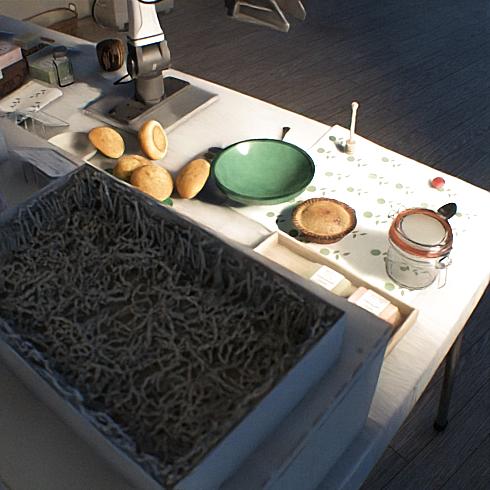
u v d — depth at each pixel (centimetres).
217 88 134.9
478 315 176.7
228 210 102.6
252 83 286.4
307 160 104.1
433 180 105.1
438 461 141.6
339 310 51.7
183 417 47.6
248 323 55.1
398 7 366.5
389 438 80.4
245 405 46.2
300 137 119.2
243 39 326.1
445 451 143.6
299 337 54.7
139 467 40.9
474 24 349.4
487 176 229.3
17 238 63.9
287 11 84.6
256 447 48.7
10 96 133.0
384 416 72.5
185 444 46.1
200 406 48.3
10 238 62.6
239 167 107.5
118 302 58.2
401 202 103.4
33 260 61.3
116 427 45.5
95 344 54.4
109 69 141.4
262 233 98.2
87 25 350.9
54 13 337.9
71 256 62.7
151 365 52.6
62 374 51.7
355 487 75.6
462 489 135.3
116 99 129.8
